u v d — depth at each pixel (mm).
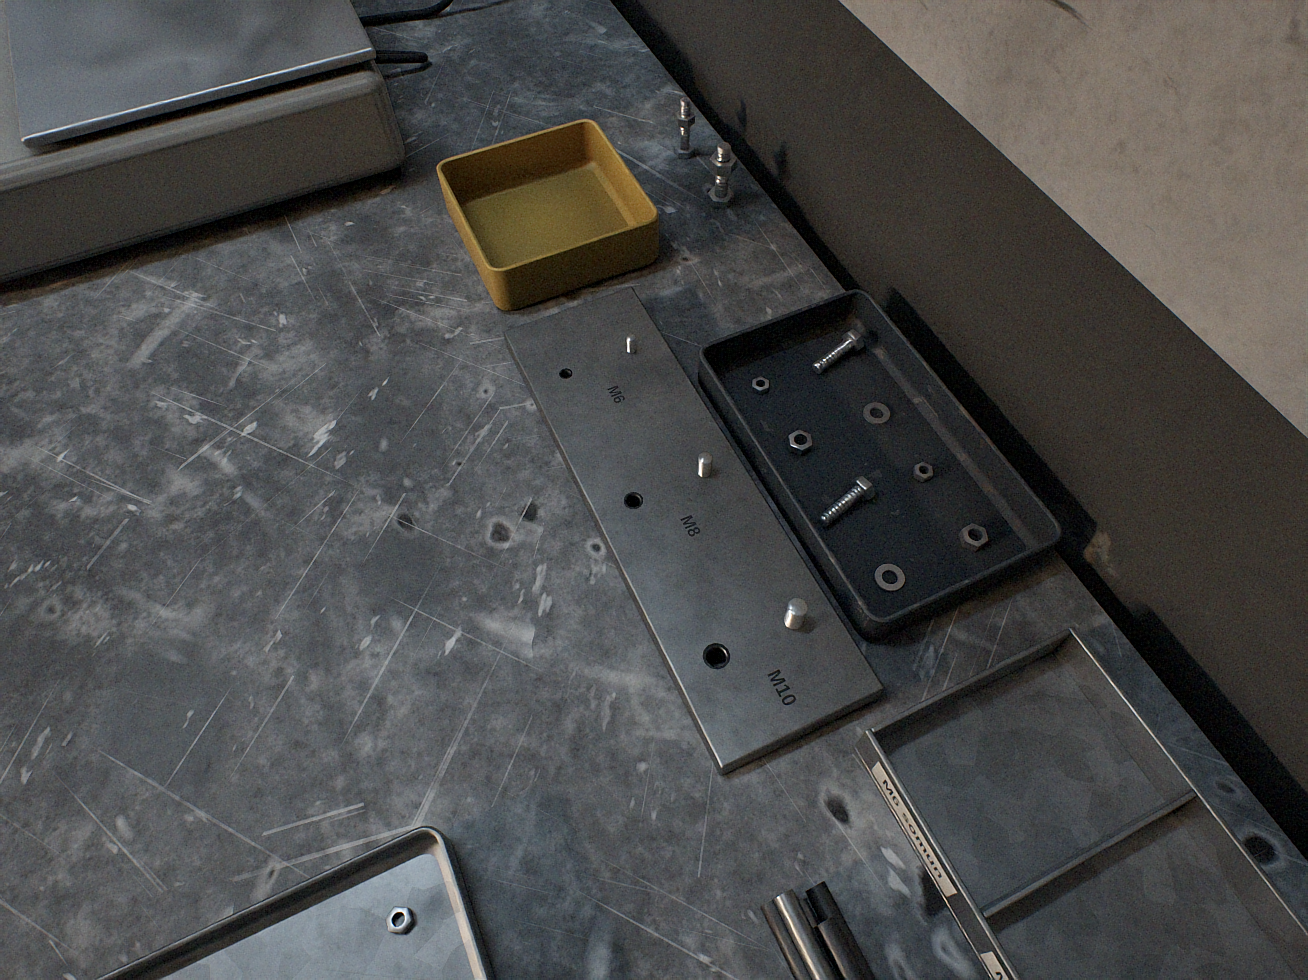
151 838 396
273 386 537
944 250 489
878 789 404
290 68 551
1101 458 435
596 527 479
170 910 380
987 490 487
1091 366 418
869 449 504
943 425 508
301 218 618
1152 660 456
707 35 656
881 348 540
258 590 462
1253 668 395
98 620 454
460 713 426
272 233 610
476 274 587
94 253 579
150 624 452
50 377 542
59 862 391
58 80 546
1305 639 363
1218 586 396
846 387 528
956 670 436
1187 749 415
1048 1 363
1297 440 333
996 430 507
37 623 453
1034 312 440
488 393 533
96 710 428
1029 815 395
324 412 526
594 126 611
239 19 581
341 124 582
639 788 406
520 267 538
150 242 606
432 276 587
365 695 431
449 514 487
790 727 405
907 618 429
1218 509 380
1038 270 427
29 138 517
